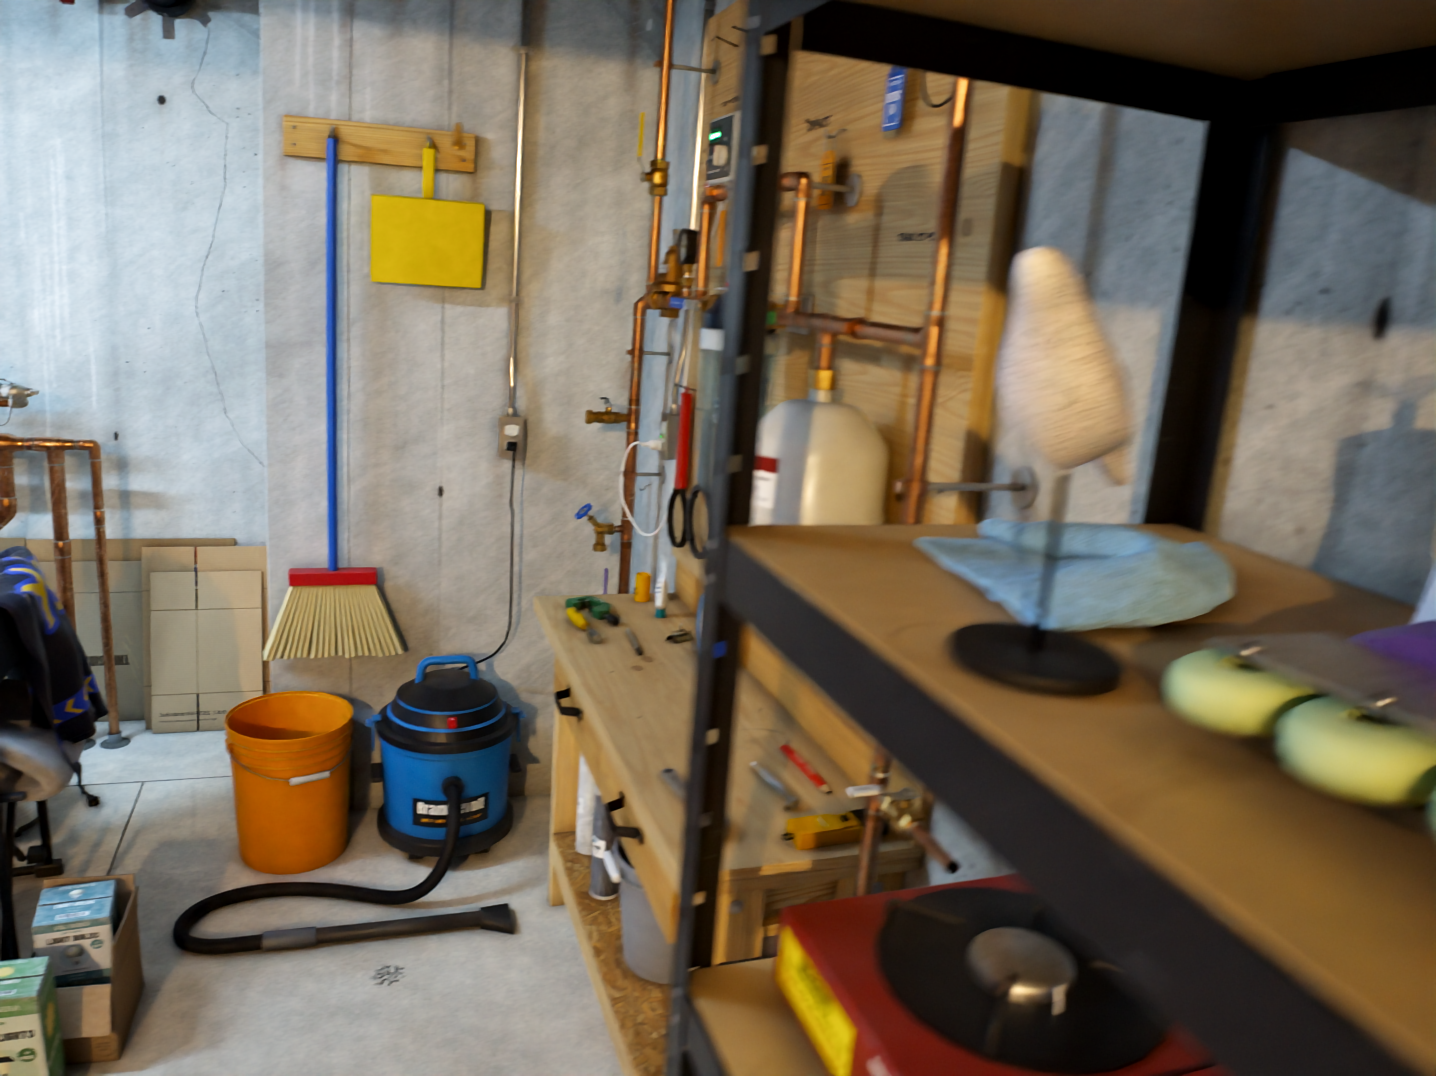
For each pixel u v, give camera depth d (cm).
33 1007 165.1
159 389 309.7
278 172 239.9
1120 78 82.6
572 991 218.8
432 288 257.6
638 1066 172.1
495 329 265.0
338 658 272.6
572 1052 201.2
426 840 255.8
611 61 257.8
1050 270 45.0
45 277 292.5
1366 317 78.2
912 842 140.8
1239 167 87.9
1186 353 91.7
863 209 149.5
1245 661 48.4
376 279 248.1
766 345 78.7
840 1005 75.0
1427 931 32.3
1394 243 75.8
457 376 264.8
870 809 123.2
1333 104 78.6
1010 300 122.3
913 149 135.9
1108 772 42.5
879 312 145.2
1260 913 32.9
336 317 246.9
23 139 282.3
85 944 187.1
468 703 255.6
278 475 256.6
